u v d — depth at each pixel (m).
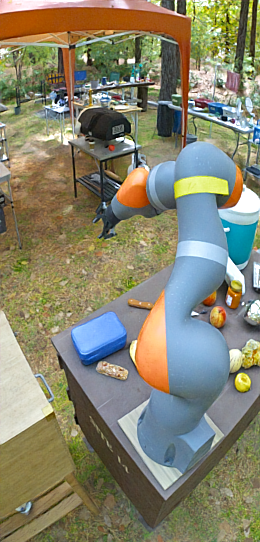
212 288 0.692
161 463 0.836
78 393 1.232
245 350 1.126
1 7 1.760
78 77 9.776
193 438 0.762
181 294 0.674
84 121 3.362
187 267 0.686
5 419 0.688
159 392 0.807
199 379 0.626
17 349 0.858
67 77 5.008
